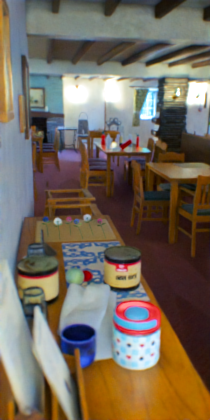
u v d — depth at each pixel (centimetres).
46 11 343.1
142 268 376.5
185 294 327.5
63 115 1271.7
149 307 101.1
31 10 341.1
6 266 80.6
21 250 171.1
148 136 1373.4
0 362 98.3
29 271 121.2
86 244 179.3
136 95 1322.9
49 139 1263.5
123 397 87.4
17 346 72.5
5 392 88.2
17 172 188.1
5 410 83.0
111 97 1320.3
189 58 651.8
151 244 440.8
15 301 80.8
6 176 133.5
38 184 746.9
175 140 795.2
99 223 210.7
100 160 744.4
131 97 1330.7
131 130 1358.5
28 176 303.7
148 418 81.7
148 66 746.9
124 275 132.9
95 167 659.6
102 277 145.9
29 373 76.9
